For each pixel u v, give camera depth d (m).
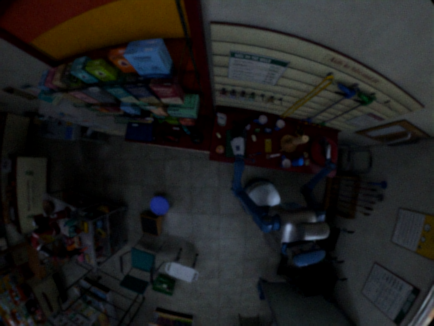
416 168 0.802
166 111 1.025
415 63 0.248
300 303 1.504
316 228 0.760
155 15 0.405
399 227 0.884
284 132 1.427
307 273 1.689
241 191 1.398
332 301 1.265
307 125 1.421
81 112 1.143
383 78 0.429
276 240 1.044
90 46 0.525
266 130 1.414
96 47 0.544
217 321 2.207
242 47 0.570
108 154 2.360
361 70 0.458
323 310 1.269
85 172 2.370
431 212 0.550
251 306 2.201
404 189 0.931
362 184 1.627
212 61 0.737
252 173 2.278
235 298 2.219
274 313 1.383
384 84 0.457
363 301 0.938
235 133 1.138
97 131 2.071
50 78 0.480
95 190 2.352
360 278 1.163
